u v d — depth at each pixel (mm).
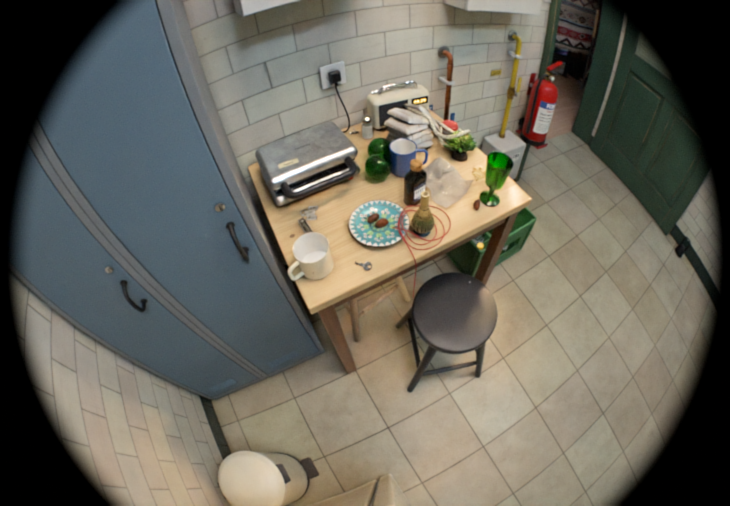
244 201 628
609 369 1247
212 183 556
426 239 846
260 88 873
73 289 507
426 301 1080
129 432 611
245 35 709
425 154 935
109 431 524
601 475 936
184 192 535
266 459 885
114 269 553
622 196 1882
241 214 649
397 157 911
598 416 1125
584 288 1520
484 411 1249
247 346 1070
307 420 1285
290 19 732
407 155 900
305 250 821
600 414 1128
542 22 1051
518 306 1509
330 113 1072
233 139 964
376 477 1127
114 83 309
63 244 426
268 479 829
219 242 672
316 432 1253
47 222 370
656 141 1444
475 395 1295
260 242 738
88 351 611
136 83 335
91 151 360
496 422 1212
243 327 969
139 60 310
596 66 1675
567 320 1434
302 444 1223
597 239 1689
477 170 976
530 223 1452
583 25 2074
